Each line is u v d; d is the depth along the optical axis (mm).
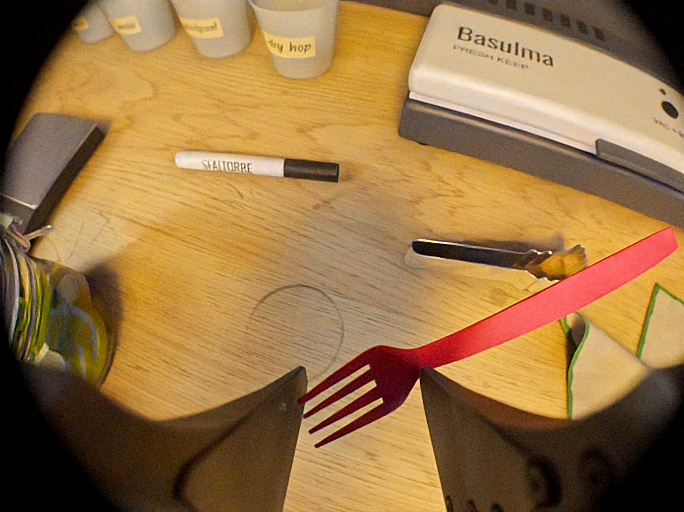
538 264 231
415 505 168
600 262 139
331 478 173
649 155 201
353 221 248
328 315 215
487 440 64
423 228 247
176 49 340
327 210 251
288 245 237
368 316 216
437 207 256
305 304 218
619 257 140
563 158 237
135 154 270
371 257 235
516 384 199
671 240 141
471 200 260
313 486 171
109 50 343
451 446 89
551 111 206
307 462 177
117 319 207
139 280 220
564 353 208
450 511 87
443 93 222
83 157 257
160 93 306
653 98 218
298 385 117
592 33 256
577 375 199
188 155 252
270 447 84
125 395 186
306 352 204
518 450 52
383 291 224
